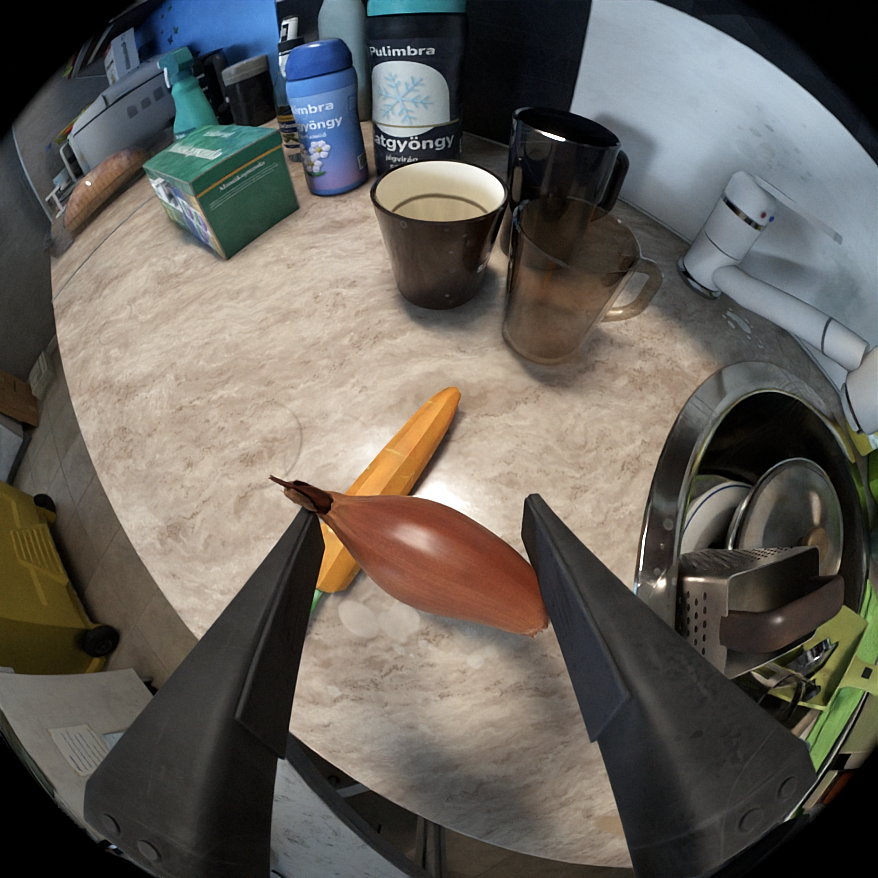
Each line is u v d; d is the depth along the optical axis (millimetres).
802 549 139
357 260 292
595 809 139
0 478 899
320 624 193
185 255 307
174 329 269
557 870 569
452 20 153
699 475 398
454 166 214
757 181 165
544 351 261
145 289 292
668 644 51
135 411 240
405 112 250
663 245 322
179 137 308
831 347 150
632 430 241
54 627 544
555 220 233
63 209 486
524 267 293
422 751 165
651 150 268
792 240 213
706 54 109
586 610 65
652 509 218
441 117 261
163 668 878
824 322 153
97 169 333
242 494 220
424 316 270
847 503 234
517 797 150
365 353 258
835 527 214
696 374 261
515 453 233
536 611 92
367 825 283
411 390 248
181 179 205
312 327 266
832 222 147
